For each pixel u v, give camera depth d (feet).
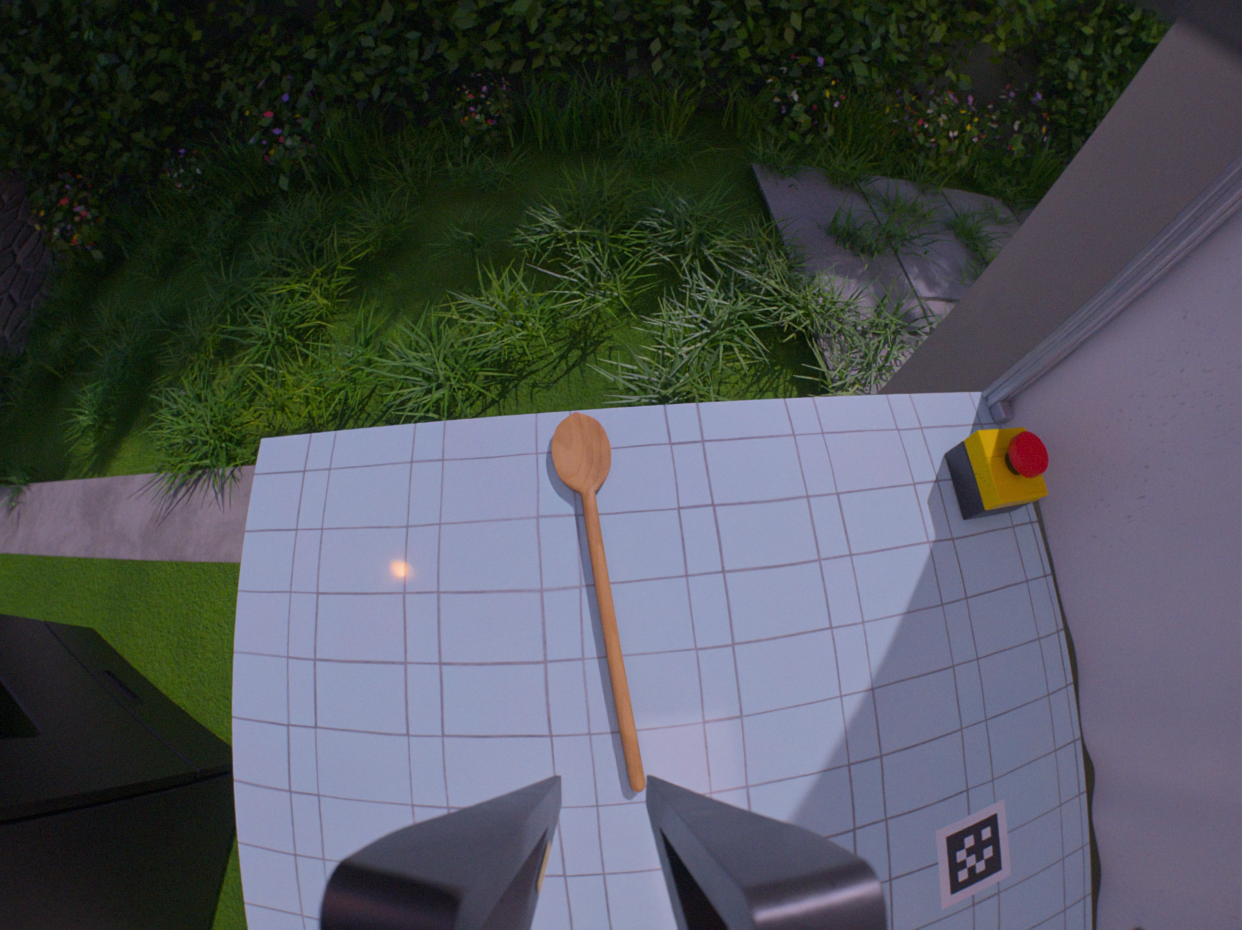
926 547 1.221
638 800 0.968
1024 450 1.063
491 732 1.020
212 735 2.764
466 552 1.189
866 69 4.891
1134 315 0.844
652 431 1.335
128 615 3.260
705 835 0.227
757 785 0.983
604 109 5.647
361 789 0.936
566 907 0.852
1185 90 0.877
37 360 4.525
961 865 0.863
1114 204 1.360
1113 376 0.940
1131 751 0.803
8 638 1.899
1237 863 0.427
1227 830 0.481
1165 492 0.806
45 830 1.087
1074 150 6.157
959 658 1.096
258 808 0.879
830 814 0.948
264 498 1.219
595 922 0.838
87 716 1.902
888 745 1.013
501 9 4.525
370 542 1.187
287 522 1.195
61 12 2.693
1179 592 0.744
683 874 0.268
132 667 2.891
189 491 3.821
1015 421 1.343
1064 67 4.766
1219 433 0.652
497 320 4.737
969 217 5.719
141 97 3.923
